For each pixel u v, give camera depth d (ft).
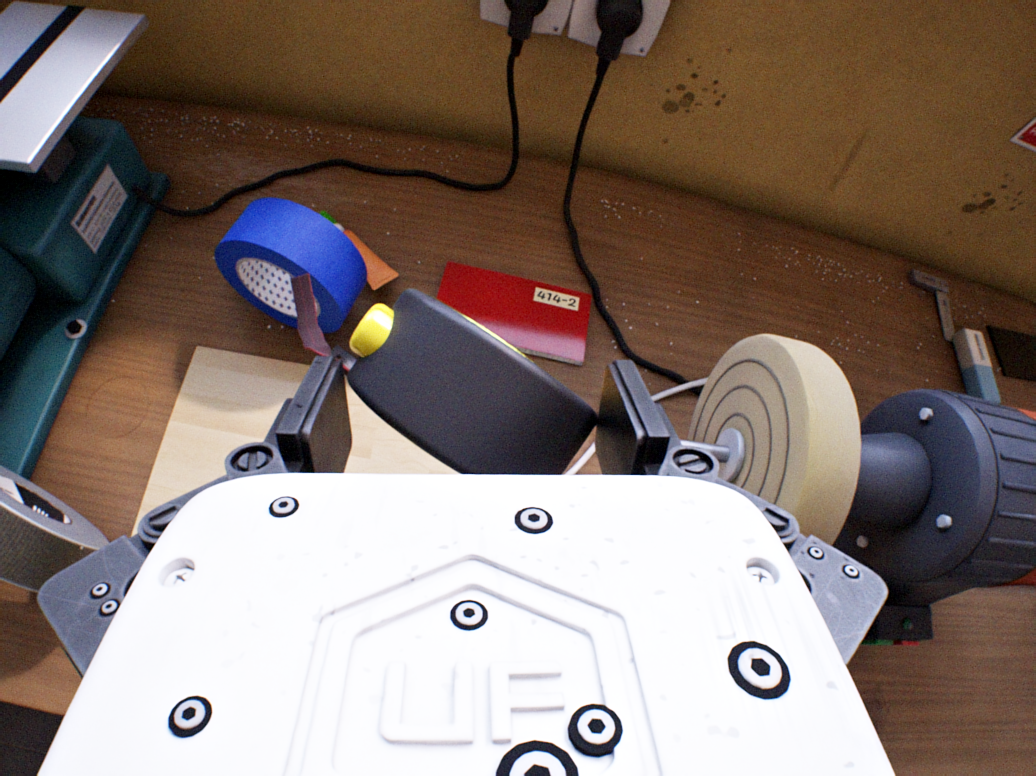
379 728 0.170
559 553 0.243
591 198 2.046
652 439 0.398
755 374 0.990
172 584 0.220
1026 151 1.714
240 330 1.605
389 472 1.513
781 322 1.973
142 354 1.519
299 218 1.317
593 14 1.425
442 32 1.686
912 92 1.615
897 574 1.028
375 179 1.916
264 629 0.198
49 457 1.352
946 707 1.491
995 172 1.827
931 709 1.482
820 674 0.196
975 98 1.580
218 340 1.580
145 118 1.877
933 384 2.007
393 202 1.886
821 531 0.810
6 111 1.006
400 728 0.167
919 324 2.126
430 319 0.446
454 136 2.116
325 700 0.174
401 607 0.212
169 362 1.525
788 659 0.200
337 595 0.215
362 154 1.956
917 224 2.157
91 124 1.433
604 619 0.212
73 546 1.039
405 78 1.871
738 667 0.195
